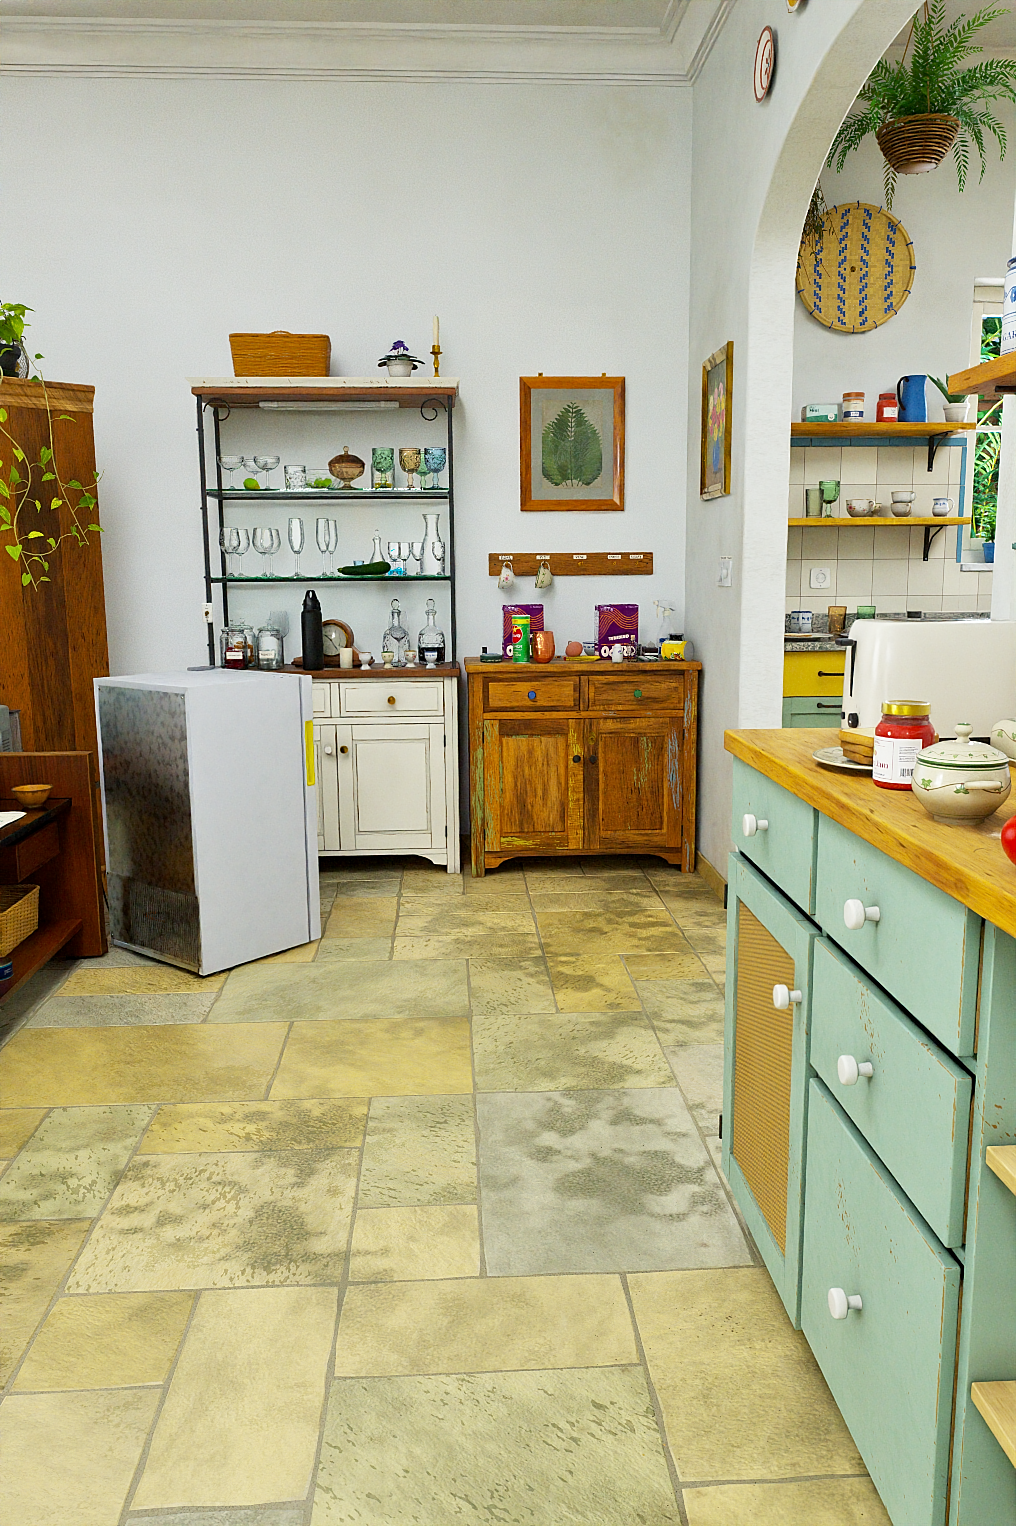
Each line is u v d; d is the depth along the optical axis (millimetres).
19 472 3899
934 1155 1185
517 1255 2038
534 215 4549
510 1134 2474
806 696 4815
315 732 4467
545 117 4493
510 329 4614
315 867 3706
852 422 4536
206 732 3334
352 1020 3105
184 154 4441
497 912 4070
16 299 4491
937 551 4850
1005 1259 1142
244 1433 1623
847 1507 1488
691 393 4626
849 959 1478
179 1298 1925
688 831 4545
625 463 4725
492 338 4615
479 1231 2116
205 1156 2391
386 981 3397
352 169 4484
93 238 4471
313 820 3680
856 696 1826
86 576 4094
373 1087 2704
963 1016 1122
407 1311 1887
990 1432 1173
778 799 1729
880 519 4601
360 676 4425
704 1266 2003
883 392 4737
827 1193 1531
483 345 4618
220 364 4573
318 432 4636
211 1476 1546
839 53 2947
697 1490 1517
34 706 4022
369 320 4578
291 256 4523
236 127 4436
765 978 1837
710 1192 2239
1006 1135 1120
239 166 4459
